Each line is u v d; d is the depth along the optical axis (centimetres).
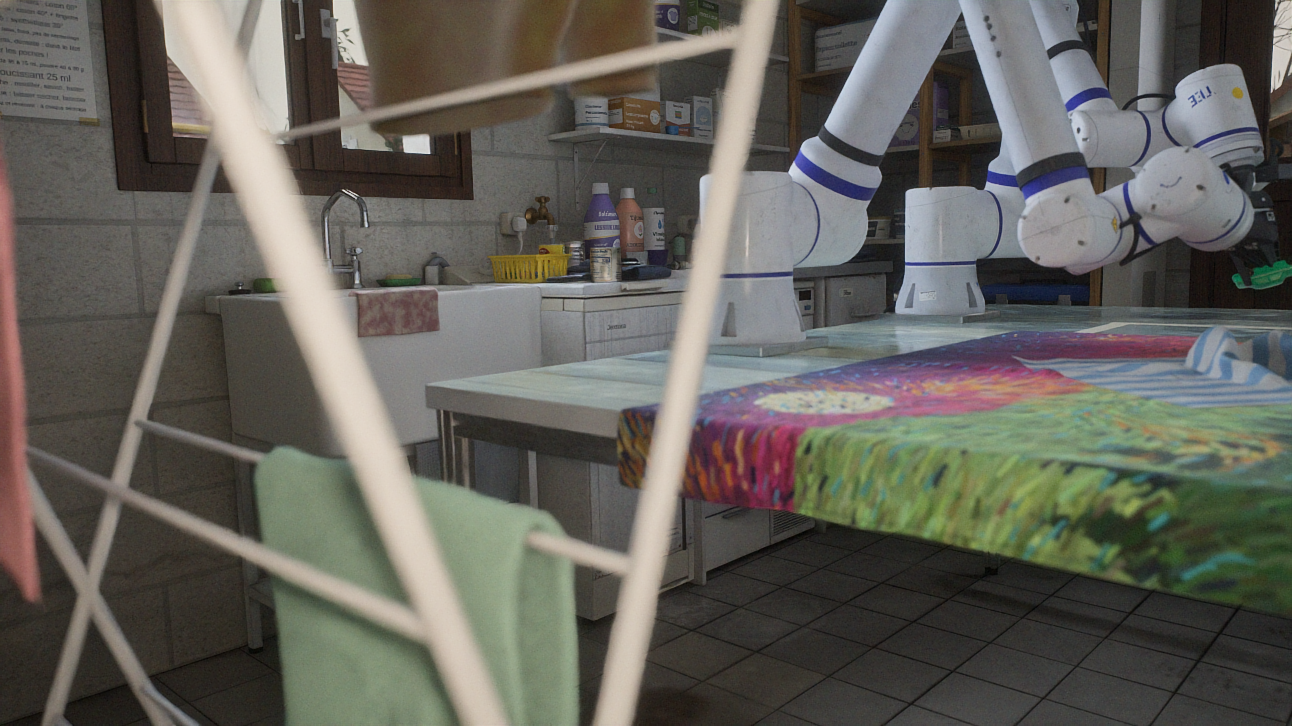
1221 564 63.9
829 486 84.5
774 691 203.4
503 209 285.4
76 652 77.8
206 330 223.0
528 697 48.8
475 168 276.9
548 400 112.0
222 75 25.3
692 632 235.8
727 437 92.4
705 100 330.3
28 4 192.5
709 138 333.1
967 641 226.5
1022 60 128.4
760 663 217.2
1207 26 317.5
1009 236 211.9
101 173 204.6
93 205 203.8
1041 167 127.2
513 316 220.6
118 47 204.6
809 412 99.0
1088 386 111.8
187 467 221.7
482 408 120.7
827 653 221.7
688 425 40.6
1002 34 129.4
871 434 85.5
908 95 158.4
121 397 210.3
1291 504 61.4
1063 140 127.0
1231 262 321.1
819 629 235.7
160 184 212.6
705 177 158.0
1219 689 199.3
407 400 201.0
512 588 43.8
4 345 43.9
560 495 240.3
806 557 290.7
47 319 198.9
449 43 67.8
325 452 190.1
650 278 252.0
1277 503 61.9
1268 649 217.9
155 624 218.8
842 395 109.7
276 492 59.2
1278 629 228.8
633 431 101.2
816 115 406.9
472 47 65.9
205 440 70.1
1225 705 192.4
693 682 208.6
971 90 374.5
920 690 202.2
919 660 216.8
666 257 341.2
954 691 201.4
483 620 45.8
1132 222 129.7
